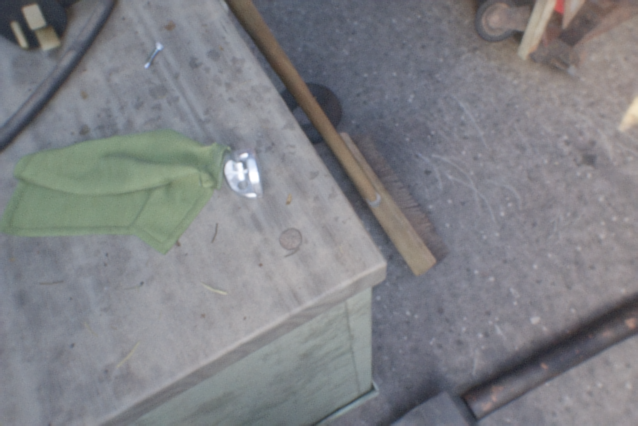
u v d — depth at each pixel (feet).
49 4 1.747
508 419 4.184
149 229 1.484
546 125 5.249
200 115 1.676
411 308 4.610
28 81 1.799
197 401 1.703
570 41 5.013
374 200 4.641
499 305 4.552
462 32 5.843
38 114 1.736
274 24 6.171
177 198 1.542
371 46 5.893
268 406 2.372
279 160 1.577
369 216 5.019
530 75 5.515
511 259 4.712
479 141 5.248
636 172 4.950
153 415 1.582
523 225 4.835
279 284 1.411
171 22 1.849
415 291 4.670
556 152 5.114
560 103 5.338
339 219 1.475
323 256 1.433
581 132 5.178
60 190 1.572
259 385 1.957
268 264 1.439
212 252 1.470
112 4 1.810
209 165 1.571
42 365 1.385
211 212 1.524
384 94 5.603
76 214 1.558
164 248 1.474
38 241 1.539
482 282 4.649
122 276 1.467
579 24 5.083
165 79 1.751
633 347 4.327
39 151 1.597
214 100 1.696
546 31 5.117
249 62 1.748
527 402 4.222
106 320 1.418
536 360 4.176
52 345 1.404
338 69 5.805
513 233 4.811
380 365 4.435
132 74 1.773
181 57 1.785
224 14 1.848
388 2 6.136
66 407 1.334
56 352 1.395
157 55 1.798
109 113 1.712
